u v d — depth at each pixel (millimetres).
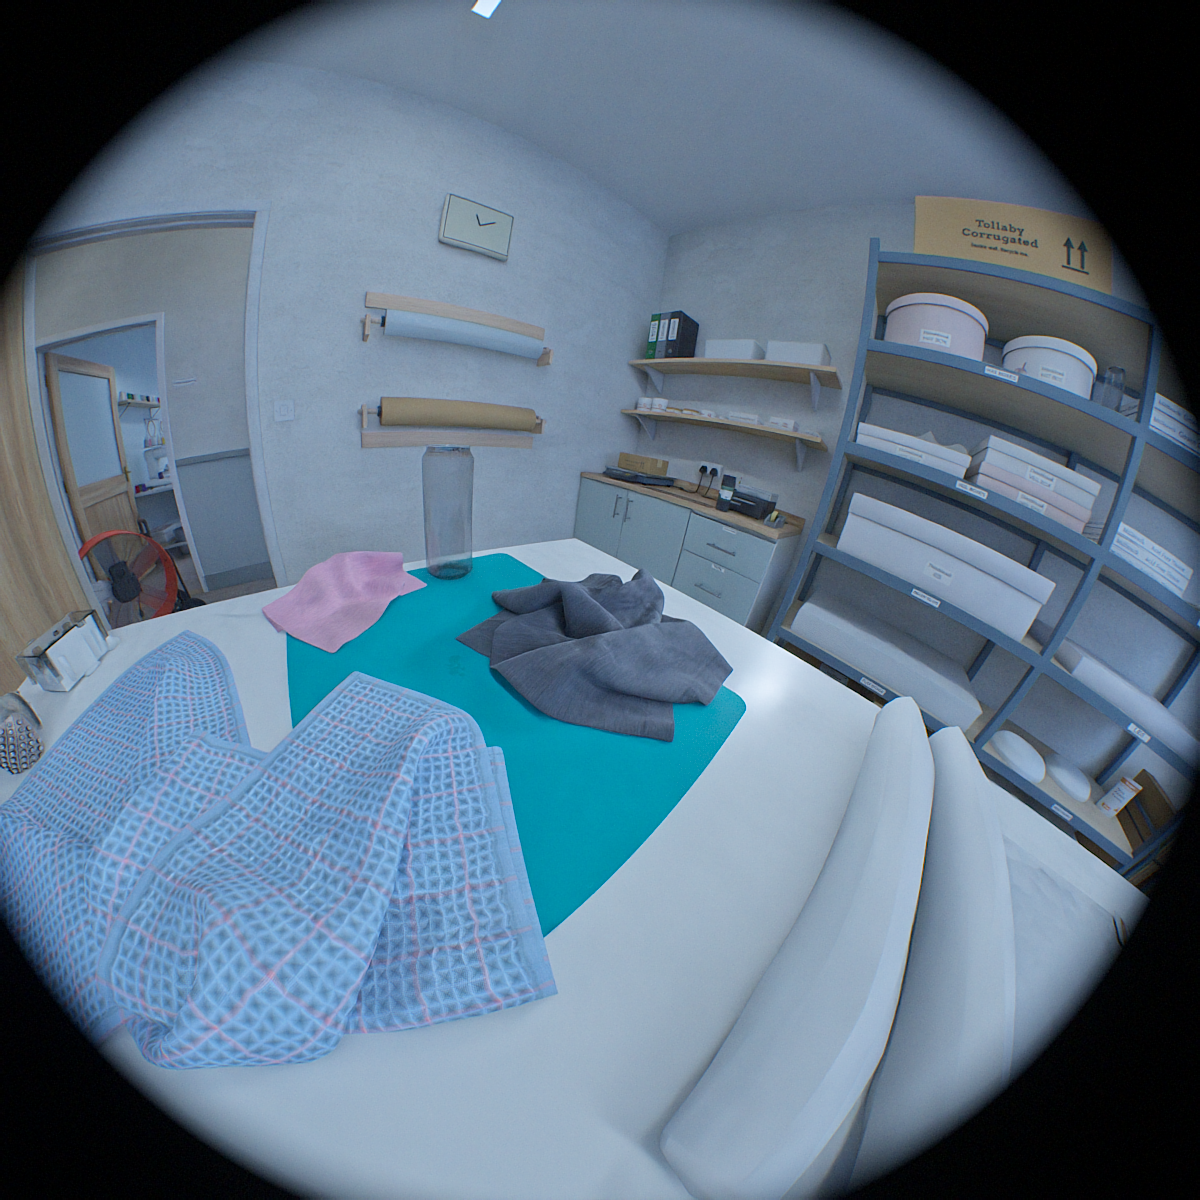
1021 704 654
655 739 224
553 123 611
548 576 463
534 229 1051
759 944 99
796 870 133
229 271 861
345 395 1024
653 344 1632
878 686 915
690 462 1933
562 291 1329
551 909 117
